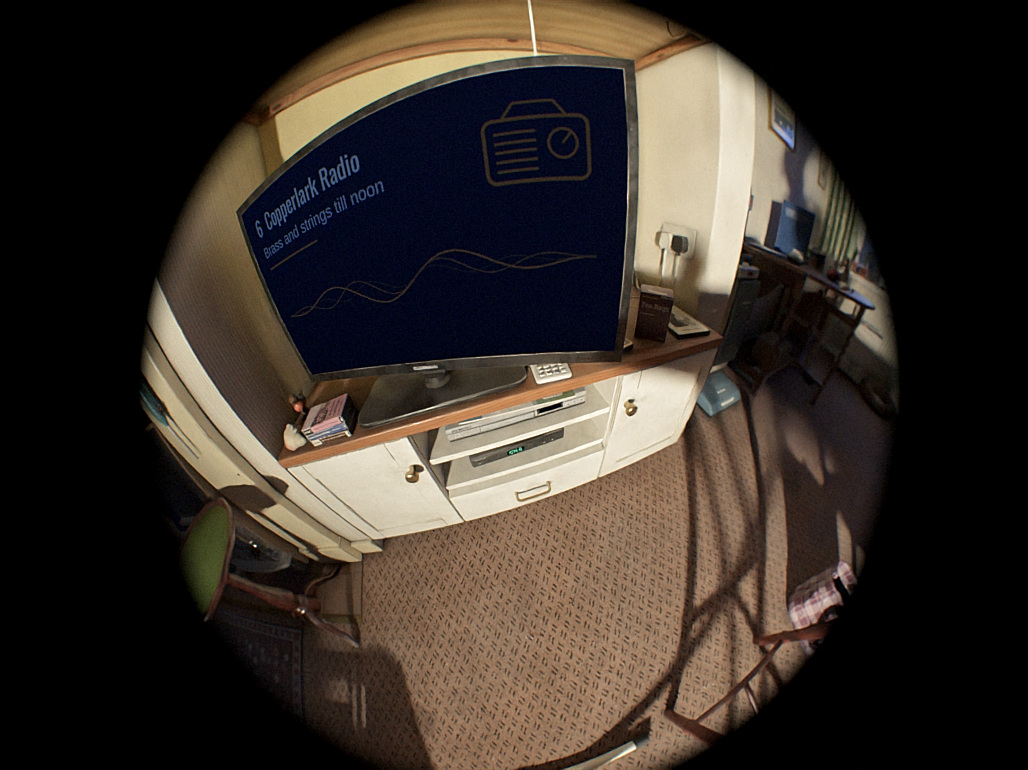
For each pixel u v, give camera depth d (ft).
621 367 1.579
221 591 0.487
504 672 1.400
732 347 2.882
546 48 0.995
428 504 2.020
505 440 1.834
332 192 0.746
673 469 2.718
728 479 2.416
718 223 1.454
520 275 1.045
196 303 0.585
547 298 1.108
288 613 1.499
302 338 1.298
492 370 1.586
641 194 2.130
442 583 2.061
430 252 0.982
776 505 1.932
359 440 1.323
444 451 1.797
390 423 1.392
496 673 1.394
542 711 1.101
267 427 1.188
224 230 0.709
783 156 1.731
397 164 0.712
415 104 0.545
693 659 1.153
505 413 1.791
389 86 0.996
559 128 0.626
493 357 1.341
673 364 1.764
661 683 1.087
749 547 1.732
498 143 0.679
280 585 1.730
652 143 1.617
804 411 2.813
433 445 1.850
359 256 0.975
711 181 1.268
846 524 1.215
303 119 0.861
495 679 1.351
